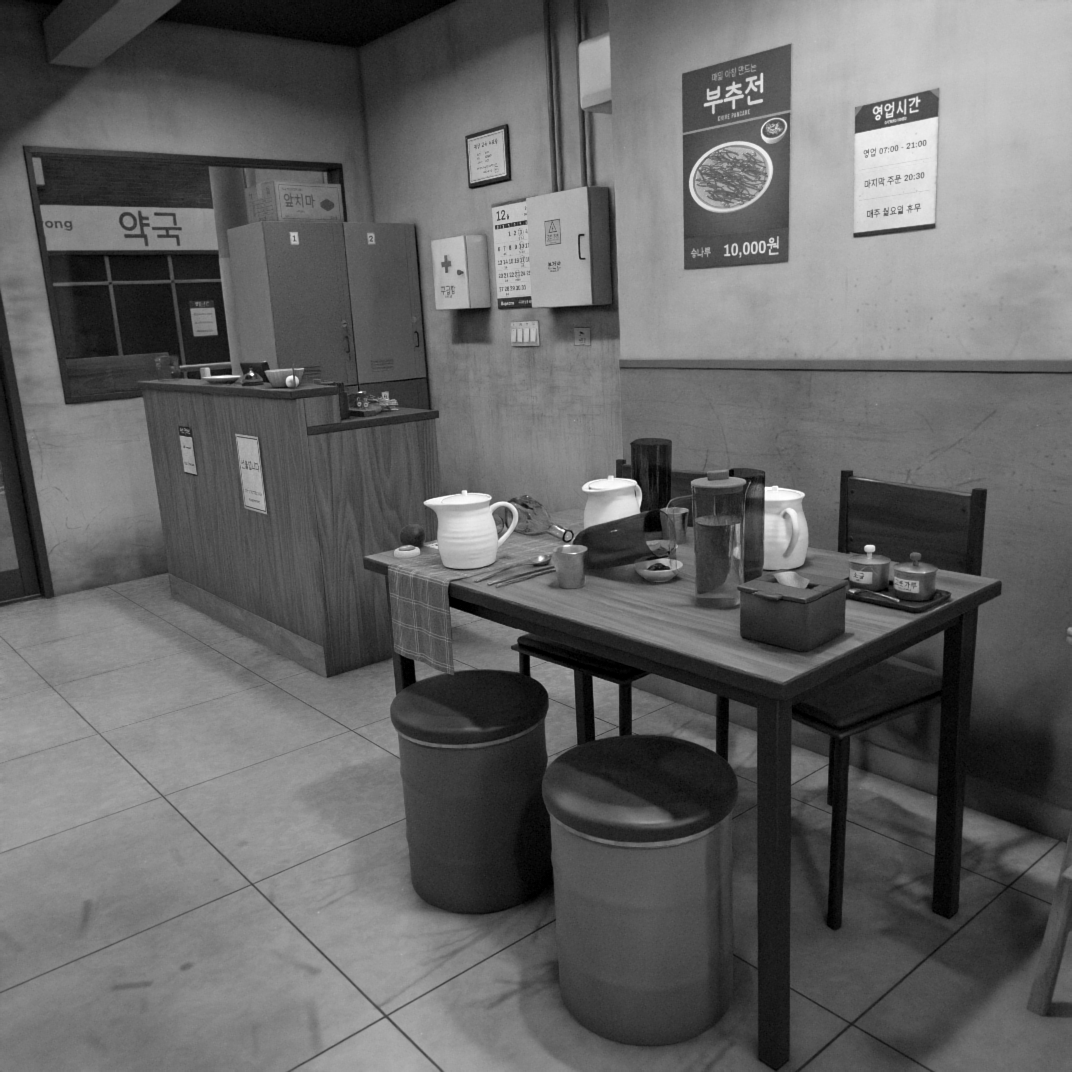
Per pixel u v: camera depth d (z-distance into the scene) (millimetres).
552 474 4894
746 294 2644
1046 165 2007
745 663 1497
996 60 2043
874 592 1759
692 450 2896
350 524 3523
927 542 2117
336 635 3551
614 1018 1702
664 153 2770
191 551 4421
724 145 2604
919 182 2216
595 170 4273
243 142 5166
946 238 2195
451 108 4965
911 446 2352
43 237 4613
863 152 2306
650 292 2910
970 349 2200
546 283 4471
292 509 3507
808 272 2484
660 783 1699
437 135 5097
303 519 3452
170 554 4658
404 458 3631
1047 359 2077
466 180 4981
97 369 5019
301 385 3548
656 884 1625
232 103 5101
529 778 2089
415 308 5449
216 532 4134
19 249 4565
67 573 4905
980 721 2349
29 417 4693
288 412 3383
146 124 4845
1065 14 1929
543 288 4494
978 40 2063
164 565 5215
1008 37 2017
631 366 3018
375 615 3647
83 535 4929
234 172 8733
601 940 1677
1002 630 2264
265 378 3947
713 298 2733
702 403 2832
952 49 2108
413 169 5318
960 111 2119
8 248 4535
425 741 2020
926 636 1775
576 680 2778
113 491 4992
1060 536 2123
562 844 1703
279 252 4896
